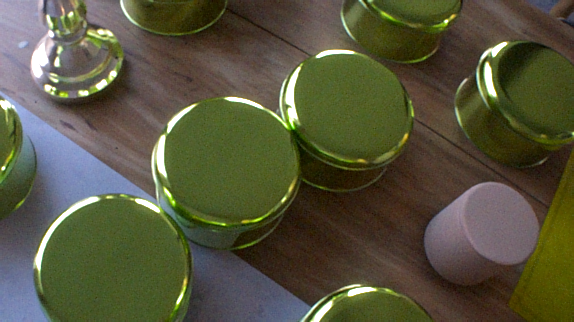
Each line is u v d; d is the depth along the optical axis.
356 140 0.440
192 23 0.557
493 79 0.472
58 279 0.389
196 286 0.463
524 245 0.391
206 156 0.431
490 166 0.515
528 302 0.459
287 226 0.486
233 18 0.582
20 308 0.452
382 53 0.558
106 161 0.510
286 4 0.592
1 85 0.544
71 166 0.506
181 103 0.536
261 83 0.547
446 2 0.508
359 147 0.438
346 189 0.496
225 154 0.432
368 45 0.560
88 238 0.402
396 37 0.527
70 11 0.449
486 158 0.518
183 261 0.398
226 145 0.435
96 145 0.516
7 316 0.449
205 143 0.436
